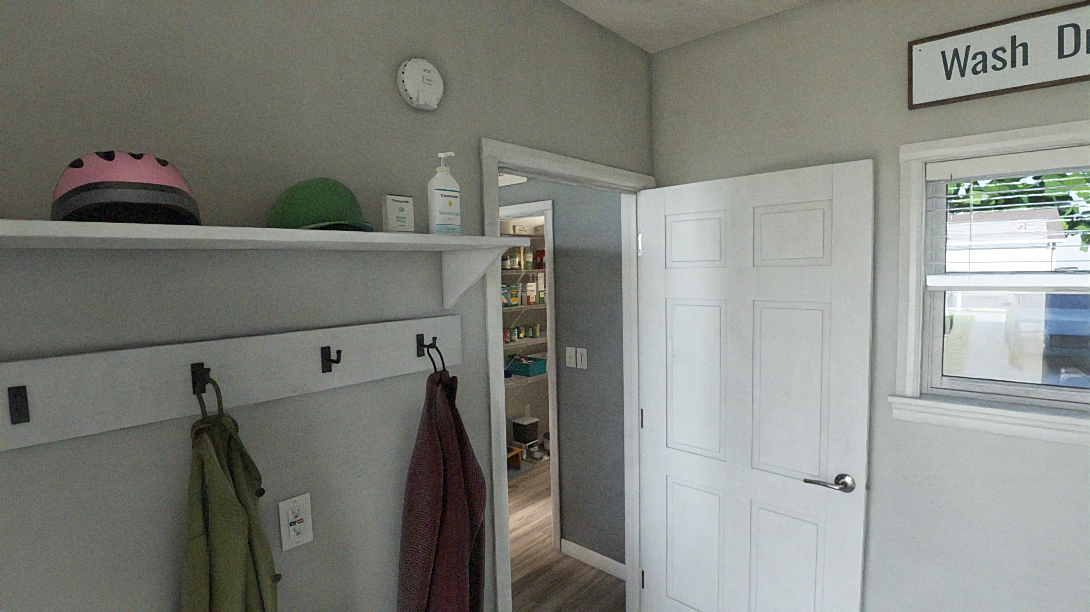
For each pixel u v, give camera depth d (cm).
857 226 161.5
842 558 170.5
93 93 84.8
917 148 159.8
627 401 233.8
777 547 186.1
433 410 126.8
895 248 167.1
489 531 157.7
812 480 170.5
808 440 176.4
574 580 275.6
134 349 89.0
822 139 179.5
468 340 149.4
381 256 127.6
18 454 79.0
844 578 170.4
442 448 127.1
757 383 188.2
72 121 82.9
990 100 147.8
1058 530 143.4
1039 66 139.0
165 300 93.9
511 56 159.1
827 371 171.2
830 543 173.0
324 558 118.3
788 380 179.9
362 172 123.1
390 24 127.3
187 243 80.7
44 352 81.2
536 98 168.1
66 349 83.3
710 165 207.8
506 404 452.5
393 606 132.5
